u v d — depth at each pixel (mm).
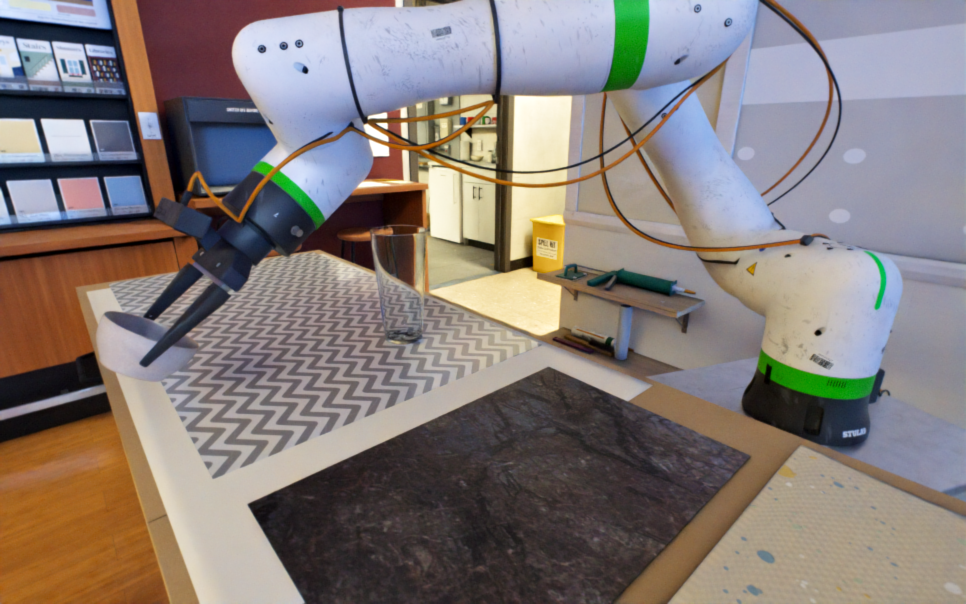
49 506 1605
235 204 550
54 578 1343
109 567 1377
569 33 466
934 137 1234
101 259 1982
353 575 355
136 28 2105
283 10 2664
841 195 1404
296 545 381
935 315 1306
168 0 2325
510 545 381
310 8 2752
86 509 1592
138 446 508
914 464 598
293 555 372
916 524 397
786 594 333
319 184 580
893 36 1251
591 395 603
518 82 503
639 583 352
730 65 1539
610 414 561
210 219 504
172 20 2354
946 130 1215
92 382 694
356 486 445
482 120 5375
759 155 1541
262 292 1008
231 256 537
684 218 775
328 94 483
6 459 1839
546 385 627
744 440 518
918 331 1340
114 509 1592
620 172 1923
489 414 561
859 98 1328
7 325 1841
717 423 549
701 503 425
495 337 782
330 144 550
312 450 501
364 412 569
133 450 501
